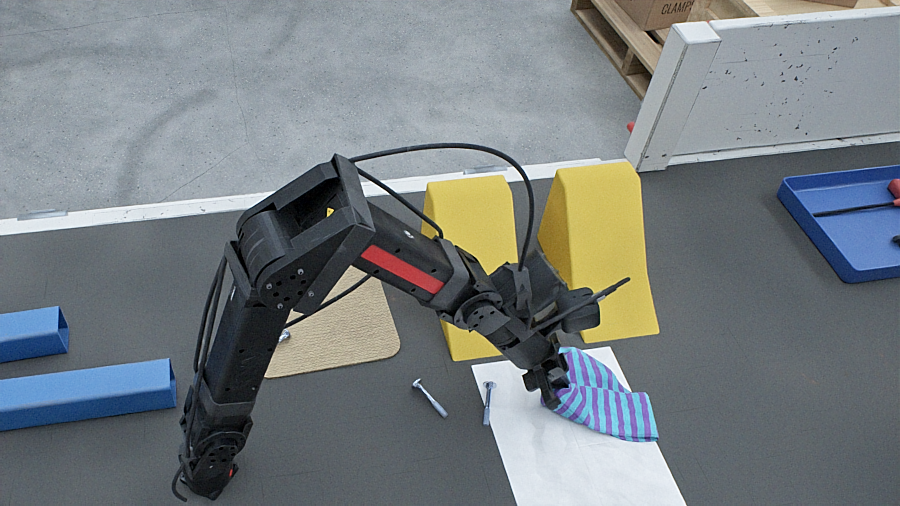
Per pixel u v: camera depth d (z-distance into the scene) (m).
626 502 0.915
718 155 1.345
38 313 1.016
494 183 1.069
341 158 0.671
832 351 1.070
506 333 0.868
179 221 1.206
